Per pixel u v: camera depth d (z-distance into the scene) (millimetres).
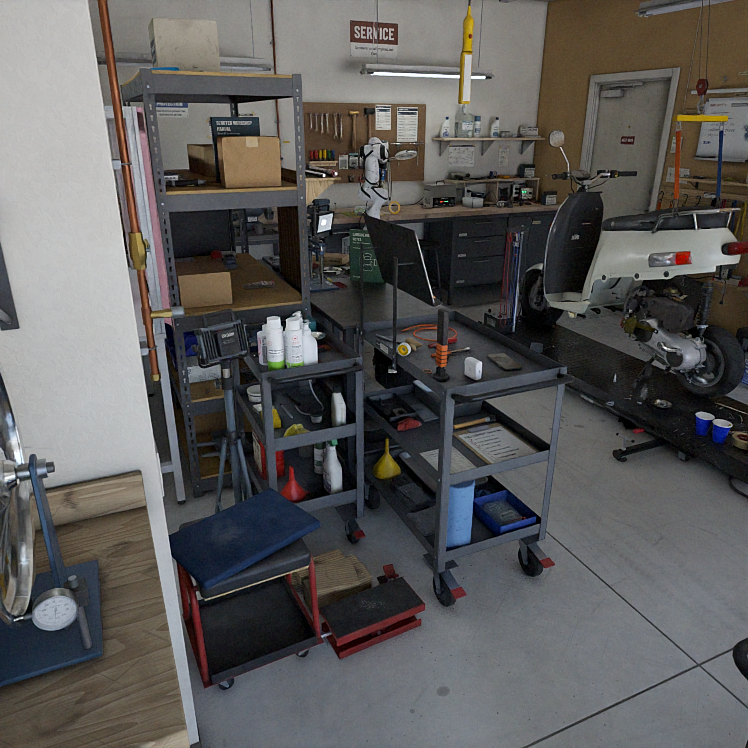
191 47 2907
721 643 2106
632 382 3747
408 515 2428
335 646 2080
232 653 1968
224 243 3798
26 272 1104
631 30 5137
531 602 2282
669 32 4818
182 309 1292
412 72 5083
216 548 1838
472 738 1777
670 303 3443
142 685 908
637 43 5103
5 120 1015
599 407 3853
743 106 4363
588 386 3734
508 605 2268
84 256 1134
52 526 984
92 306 1170
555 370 2093
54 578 956
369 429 3127
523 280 4416
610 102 5519
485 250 5974
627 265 3638
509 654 2058
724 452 2950
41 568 1144
